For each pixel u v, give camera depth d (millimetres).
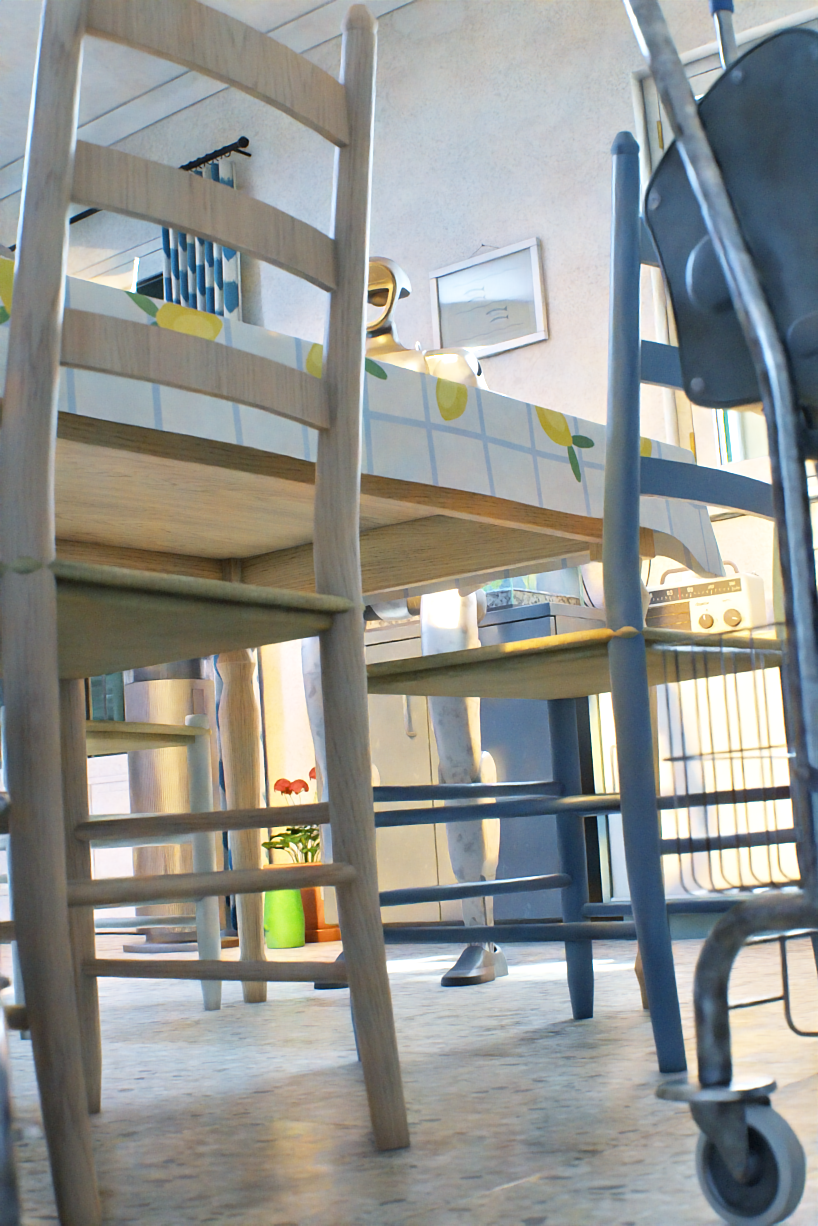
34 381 1075
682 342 1054
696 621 3584
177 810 4198
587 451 2051
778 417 926
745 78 1017
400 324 4536
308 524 2447
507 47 4367
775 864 3271
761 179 1005
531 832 3676
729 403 1020
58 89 1091
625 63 4119
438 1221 1001
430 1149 1251
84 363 1121
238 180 4998
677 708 3441
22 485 1069
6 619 1060
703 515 2253
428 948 3719
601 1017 2090
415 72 4571
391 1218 1018
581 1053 1755
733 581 3541
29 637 1055
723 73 1031
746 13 3900
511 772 3722
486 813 1731
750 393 1008
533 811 1695
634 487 1651
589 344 4134
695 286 1039
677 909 1987
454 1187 1102
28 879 1033
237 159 5008
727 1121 927
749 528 3814
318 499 1345
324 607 1303
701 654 1737
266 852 4629
